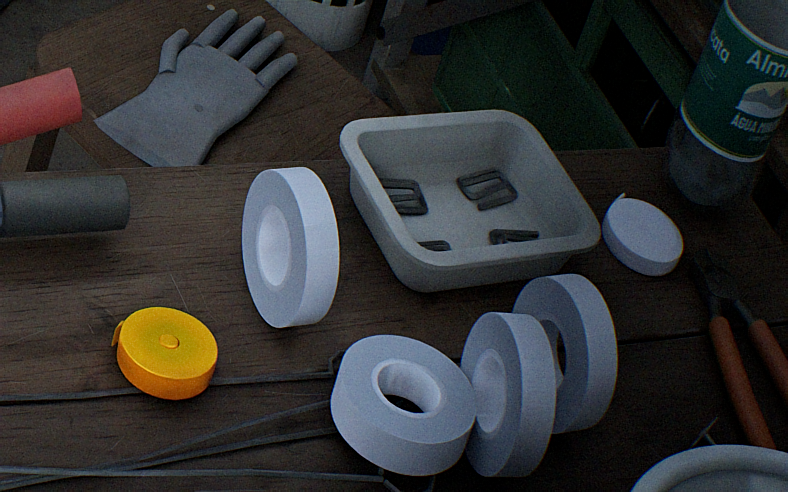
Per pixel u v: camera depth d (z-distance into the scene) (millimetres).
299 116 1522
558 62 1867
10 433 773
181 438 789
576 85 1833
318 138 1503
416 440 767
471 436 806
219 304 859
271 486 777
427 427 775
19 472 745
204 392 813
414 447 768
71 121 779
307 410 807
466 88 2071
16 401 792
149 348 803
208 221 904
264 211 845
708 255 942
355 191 923
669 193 999
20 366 805
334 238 809
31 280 848
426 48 2454
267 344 844
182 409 802
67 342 821
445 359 816
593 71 1965
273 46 1565
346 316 869
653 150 1029
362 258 904
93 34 1555
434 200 940
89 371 810
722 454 526
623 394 862
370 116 1541
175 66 1509
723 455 526
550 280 813
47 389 797
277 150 1480
